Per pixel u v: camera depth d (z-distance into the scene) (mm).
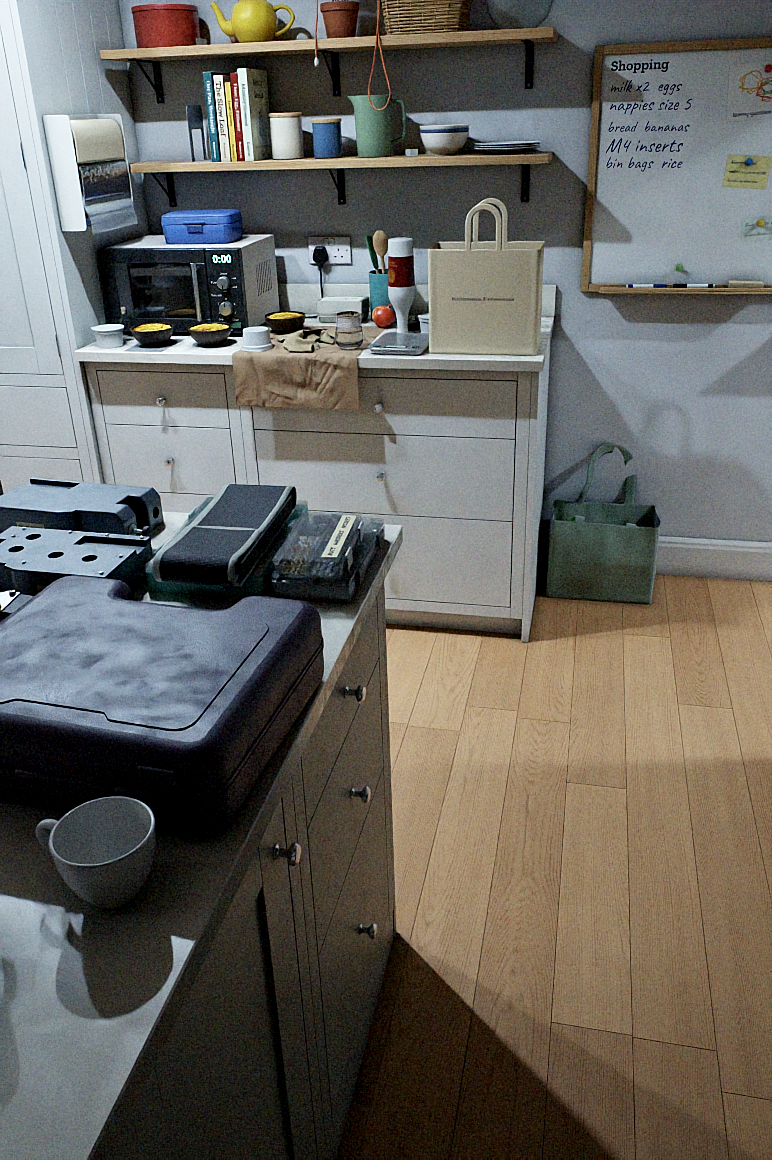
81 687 949
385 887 1797
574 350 3133
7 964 774
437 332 2632
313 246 3160
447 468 2791
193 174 3151
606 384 3160
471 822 2247
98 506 1516
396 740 2549
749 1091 1616
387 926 1847
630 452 3243
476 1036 1729
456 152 2834
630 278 2986
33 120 2586
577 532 3147
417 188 3018
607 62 2742
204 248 2855
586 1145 1542
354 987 1575
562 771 2409
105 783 887
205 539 1344
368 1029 1732
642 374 3120
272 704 974
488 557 2889
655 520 3200
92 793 900
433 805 2307
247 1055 1061
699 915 1969
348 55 2892
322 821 1292
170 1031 746
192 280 2894
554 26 2742
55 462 3053
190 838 903
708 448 3179
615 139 2824
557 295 3068
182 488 3016
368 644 1506
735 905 1990
